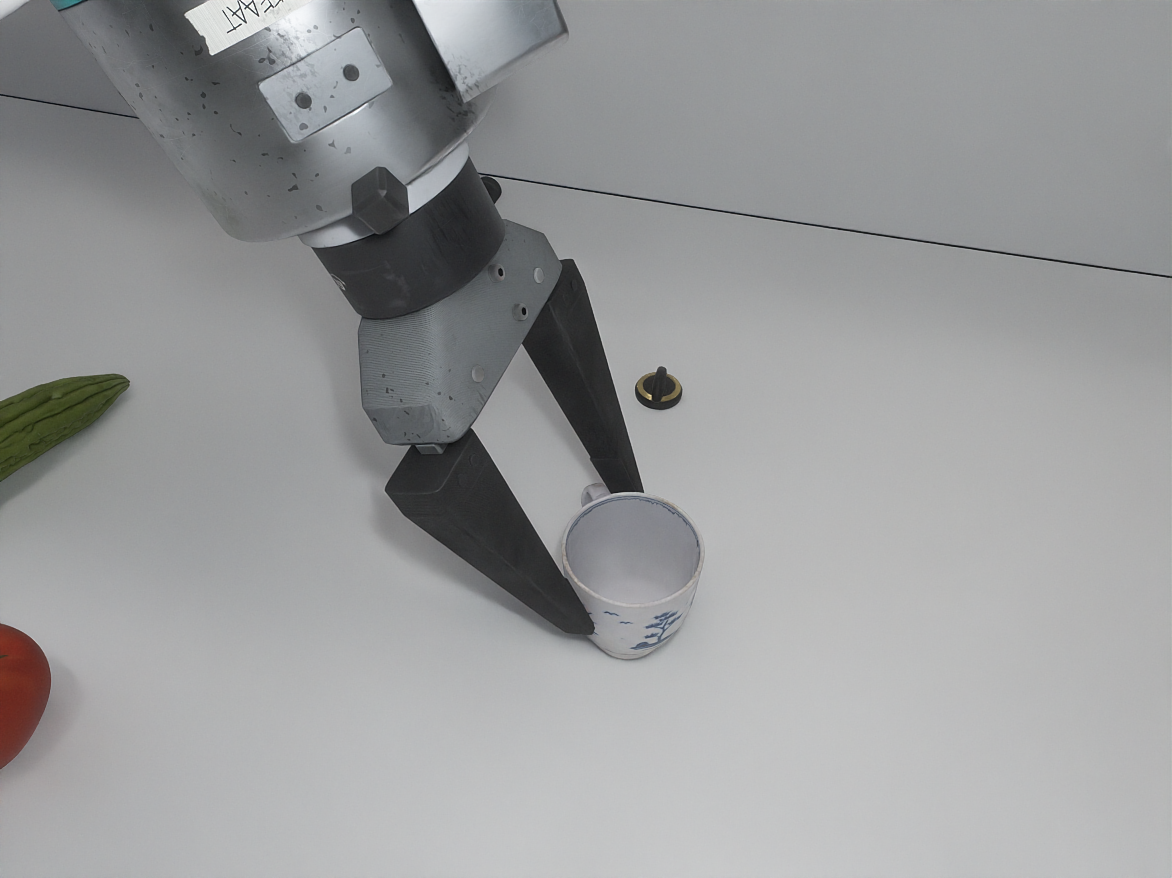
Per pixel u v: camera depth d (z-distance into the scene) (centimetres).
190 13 21.6
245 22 21.8
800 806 37.8
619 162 68.8
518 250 32.8
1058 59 55.9
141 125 77.8
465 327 30.0
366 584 45.3
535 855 36.4
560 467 50.8
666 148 66.9
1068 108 57.7
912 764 39.1
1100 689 41.6
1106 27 54.1
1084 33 54.6
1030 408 54.3
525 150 70.3
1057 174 60.7
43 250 65.0
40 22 74.7
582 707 40.8
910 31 57.0
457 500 30.3
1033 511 48.8
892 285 62.8
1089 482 50.3
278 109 23.0
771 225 67.9
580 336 37.7
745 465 51.0
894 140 62.0
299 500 49.1
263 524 47.9
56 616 44.0
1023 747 39.7
